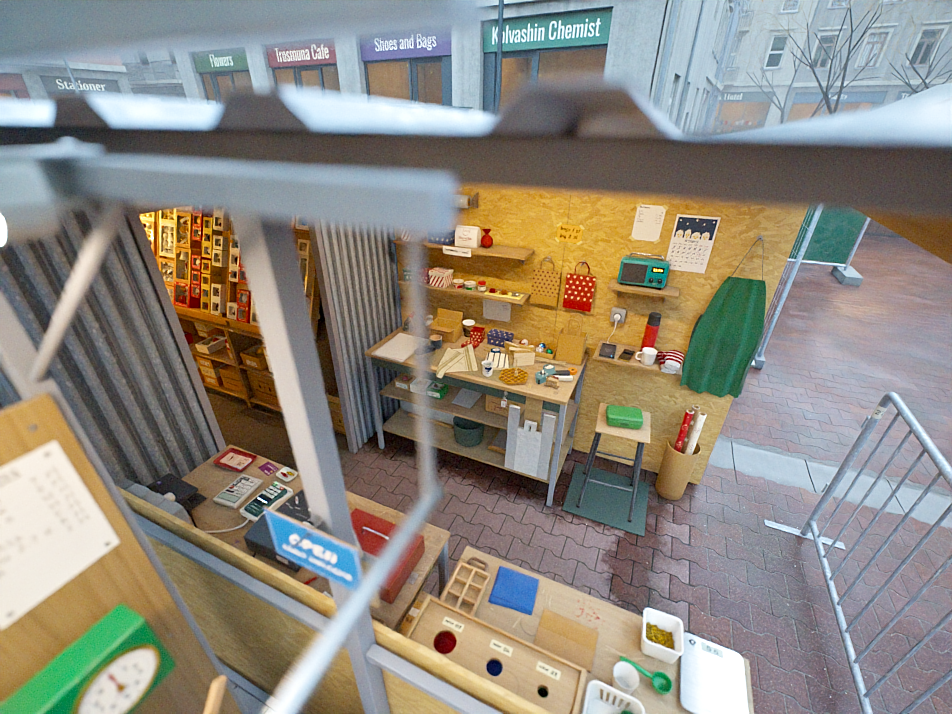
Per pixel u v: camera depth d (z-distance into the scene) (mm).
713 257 2311
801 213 2066
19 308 1361
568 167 338
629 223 2409
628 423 2515
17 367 530
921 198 262
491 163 361
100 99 308
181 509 1423
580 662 1269
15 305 1352
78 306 407
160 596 767
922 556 2545
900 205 267
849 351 4767
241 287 3395
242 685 1848
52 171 304
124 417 1733
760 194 294
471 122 424
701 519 2777
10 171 254
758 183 292
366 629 1012
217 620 1655
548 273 2711
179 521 1327
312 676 210
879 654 2081
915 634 2161
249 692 1826
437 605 1285
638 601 2307
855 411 3797
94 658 574
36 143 623
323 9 147
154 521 1406
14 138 641
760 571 2460
